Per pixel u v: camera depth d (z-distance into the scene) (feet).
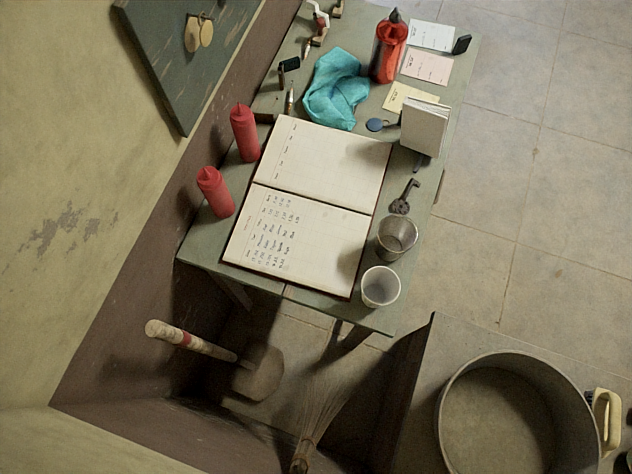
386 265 3.230
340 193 3.366
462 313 5.602
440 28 4.027
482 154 6.429
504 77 6.928
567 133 6.581
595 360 5.419
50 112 1.662
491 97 6.789
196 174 3.142
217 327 5.186
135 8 1.831
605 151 6.474
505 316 5.595
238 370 5.264
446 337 3.822
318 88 3.659
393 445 3.865
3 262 1.684
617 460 3.501
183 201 3.082
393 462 3.521
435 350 3.782
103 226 2.244
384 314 3.103
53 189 1.812
